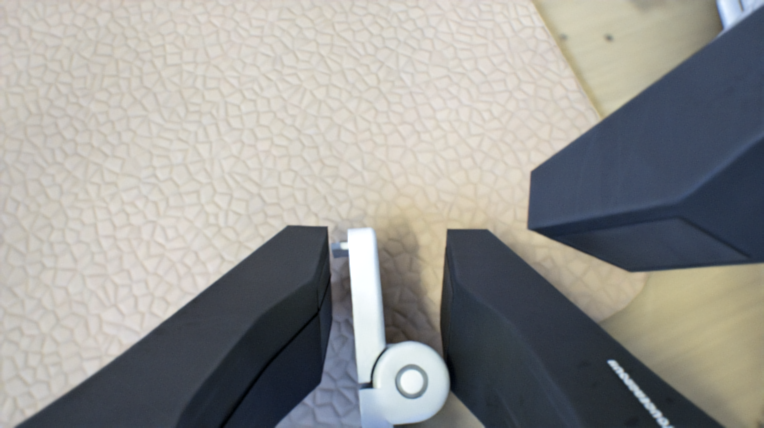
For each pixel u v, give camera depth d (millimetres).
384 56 141
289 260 92
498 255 94
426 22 145
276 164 131
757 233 58
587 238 66
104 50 140
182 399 62
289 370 88
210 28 143
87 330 118
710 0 155
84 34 142
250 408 79
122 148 132
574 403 62
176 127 134
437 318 121
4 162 130
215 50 141
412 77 140
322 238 100
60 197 128
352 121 135
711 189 50
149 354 69
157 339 72
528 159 133
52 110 135
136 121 134
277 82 138
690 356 124
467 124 136
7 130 133
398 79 139
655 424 59
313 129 134
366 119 136
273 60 140
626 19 153
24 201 127
